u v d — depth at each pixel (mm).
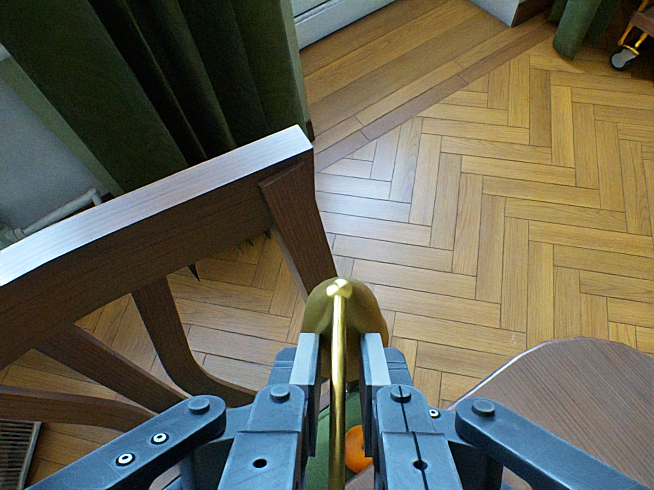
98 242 241
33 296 247
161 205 249
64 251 235
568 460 81
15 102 965
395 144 1425
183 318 1226
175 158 929
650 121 1389
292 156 267
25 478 1054
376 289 1219
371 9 1676
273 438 81
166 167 975
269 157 266
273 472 72
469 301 1184
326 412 647
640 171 1314
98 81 745
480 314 1166
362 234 1294
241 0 748
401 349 1143
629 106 1421
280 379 122
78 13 622
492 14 1650
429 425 93
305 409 108
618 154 1345
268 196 274
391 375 124
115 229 241
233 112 1011
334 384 119
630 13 1605
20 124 1009
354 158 1413
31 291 243
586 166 1335
